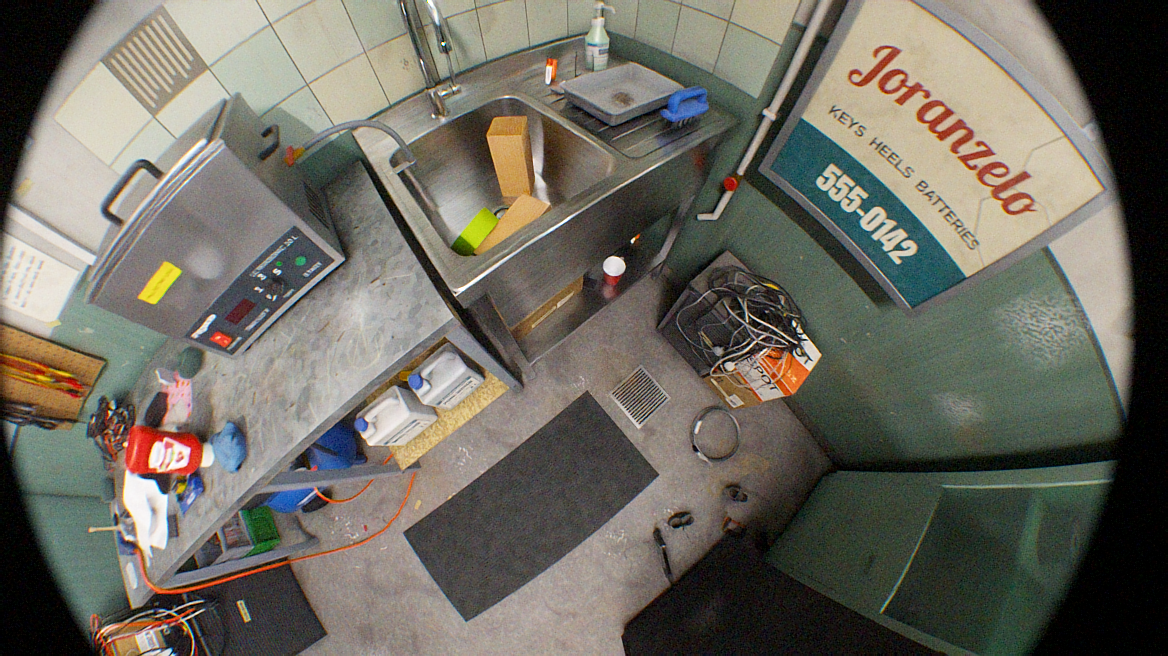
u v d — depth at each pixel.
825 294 0.719
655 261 1.214
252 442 0.360
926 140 0.263
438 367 0.868
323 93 0.435
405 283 0.465
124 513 0.215
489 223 0.625
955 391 0.433
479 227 0.611
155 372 0.407
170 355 0.425
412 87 0.564
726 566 0.785
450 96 0.599
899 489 0.587
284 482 0.461
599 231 0.600
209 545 0.685
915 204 0.340
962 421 0.427
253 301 0.367
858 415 0.801
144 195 0.163
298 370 0.410
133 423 0.347
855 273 0.597
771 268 0.851
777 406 1.157
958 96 0.176
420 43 0.455
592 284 1.171
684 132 0.587
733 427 1.136
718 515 1.004
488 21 0.534
